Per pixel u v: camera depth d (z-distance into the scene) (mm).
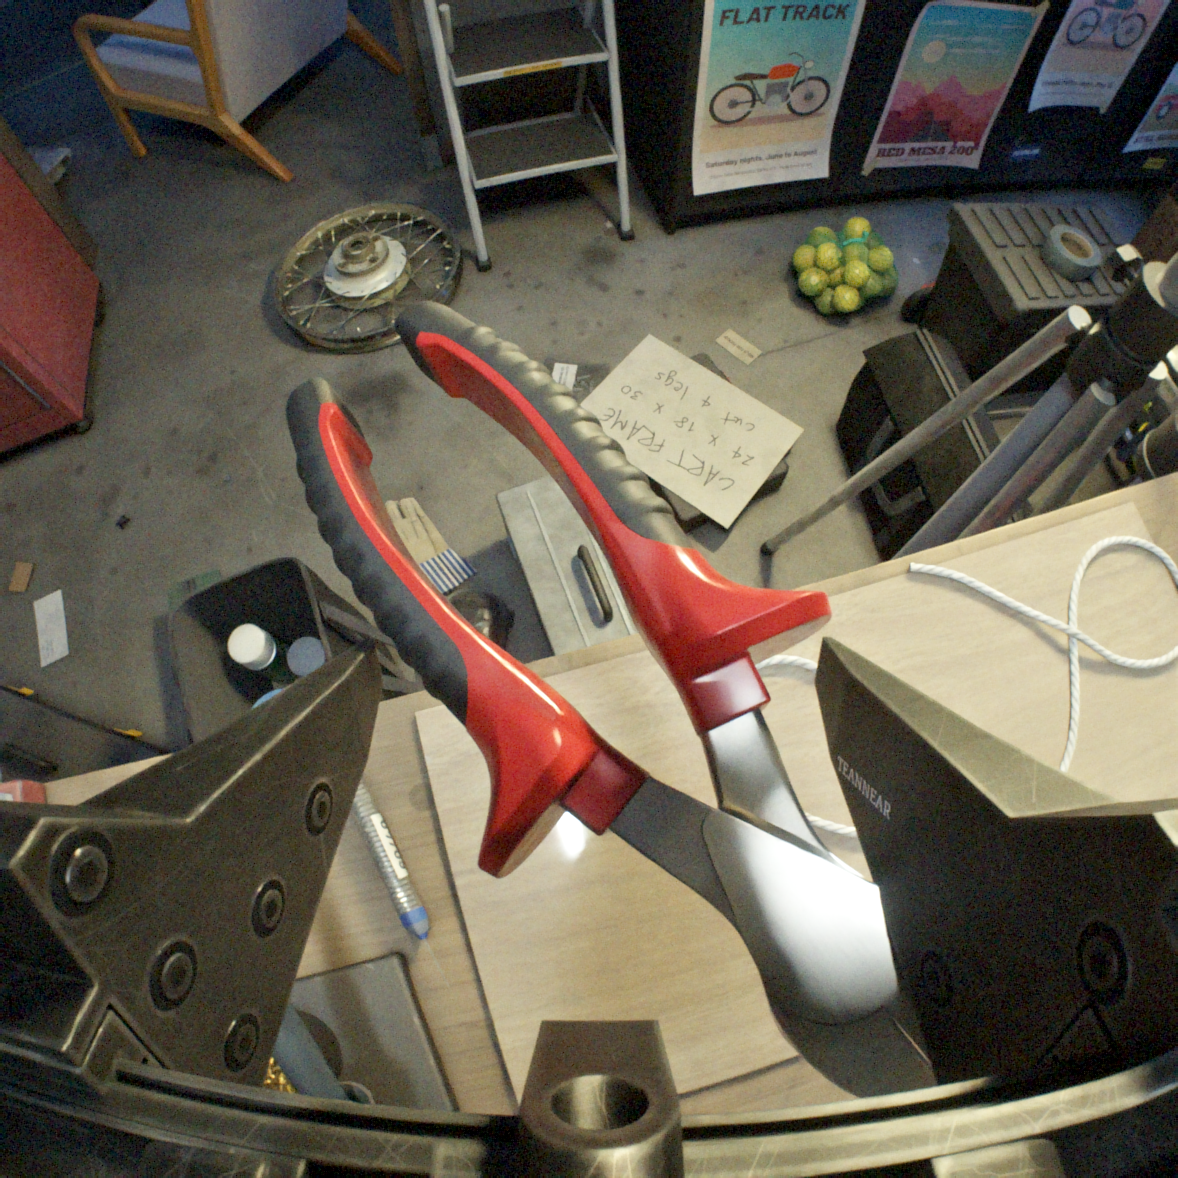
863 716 105
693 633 110
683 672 114
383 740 384
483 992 337
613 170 1852
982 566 412
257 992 82
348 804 111
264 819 86
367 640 123
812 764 374
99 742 1182
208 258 1777
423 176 1861
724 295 1680
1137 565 411
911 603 405
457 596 1362
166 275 1763
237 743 87
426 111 1682
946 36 1260
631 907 349
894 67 1336
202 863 73
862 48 1277
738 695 112
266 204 1848
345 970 330
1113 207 1862
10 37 2550
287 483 1513
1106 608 401
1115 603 402
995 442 1185
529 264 1722
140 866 62
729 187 1570
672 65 1328
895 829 96
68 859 52
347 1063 312
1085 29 1243
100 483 1527
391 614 119
